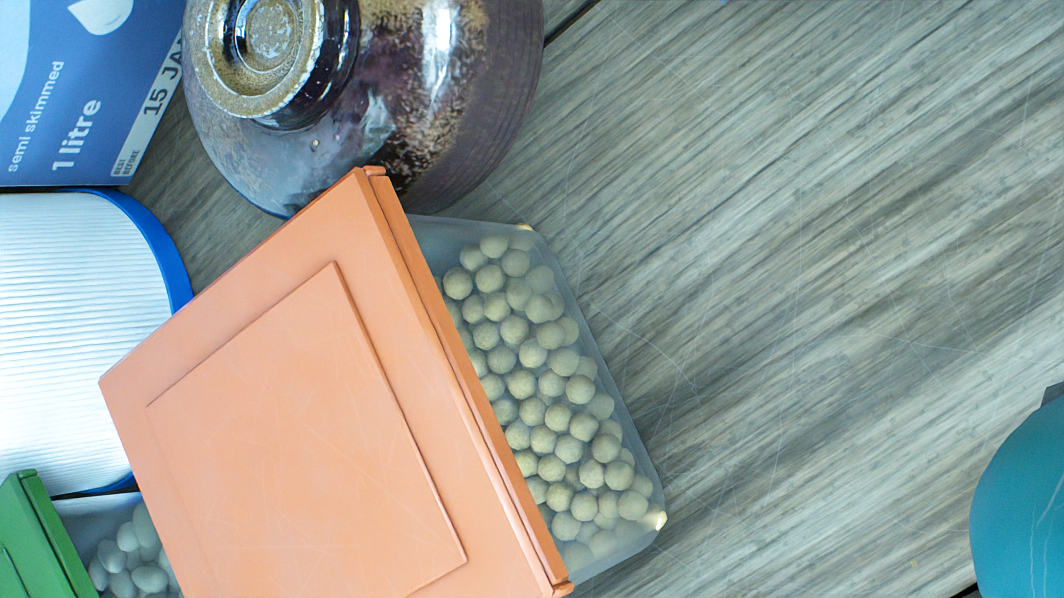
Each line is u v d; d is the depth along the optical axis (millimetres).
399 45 460
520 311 502
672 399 496
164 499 475
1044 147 434
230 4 470
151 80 557
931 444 461
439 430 424
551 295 499
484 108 480
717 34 472
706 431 493
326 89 466
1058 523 85
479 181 512
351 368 433
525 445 503
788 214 471
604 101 492
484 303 500
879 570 474
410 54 461
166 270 570
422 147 472
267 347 446
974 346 451
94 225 558
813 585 484
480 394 428
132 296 555
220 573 466
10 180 535
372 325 430
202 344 459
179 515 473
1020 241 441
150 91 560
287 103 461
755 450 486
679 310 491
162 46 549
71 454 548
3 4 477
